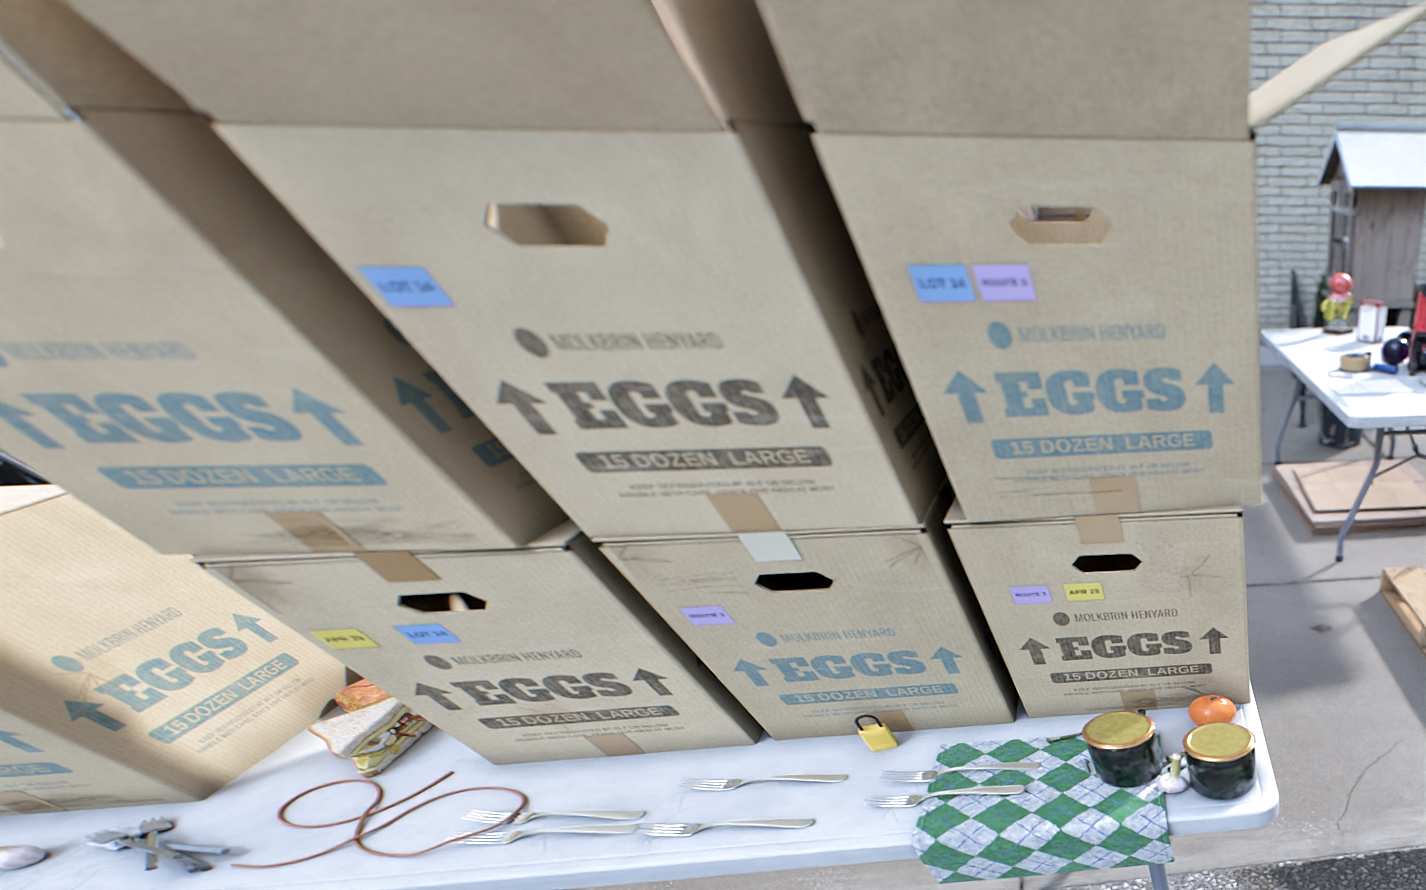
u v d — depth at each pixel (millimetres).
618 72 485
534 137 516
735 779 970
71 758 848
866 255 597
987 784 965
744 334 629
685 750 1019
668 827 897
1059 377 700
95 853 860
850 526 788
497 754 975
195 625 947
